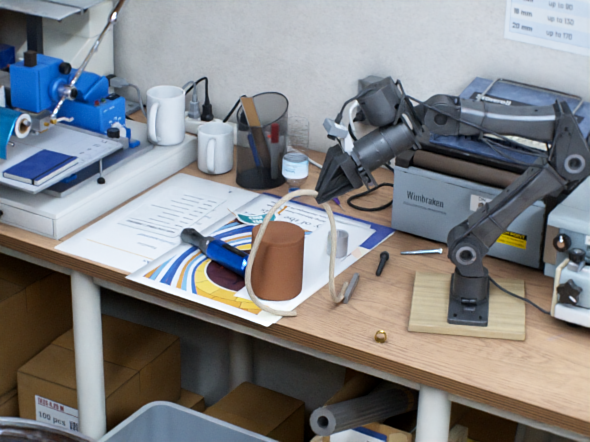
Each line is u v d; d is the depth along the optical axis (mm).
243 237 3034
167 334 3662
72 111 3200
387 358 2613
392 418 3041
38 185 2928
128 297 3977
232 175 3322
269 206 3172
